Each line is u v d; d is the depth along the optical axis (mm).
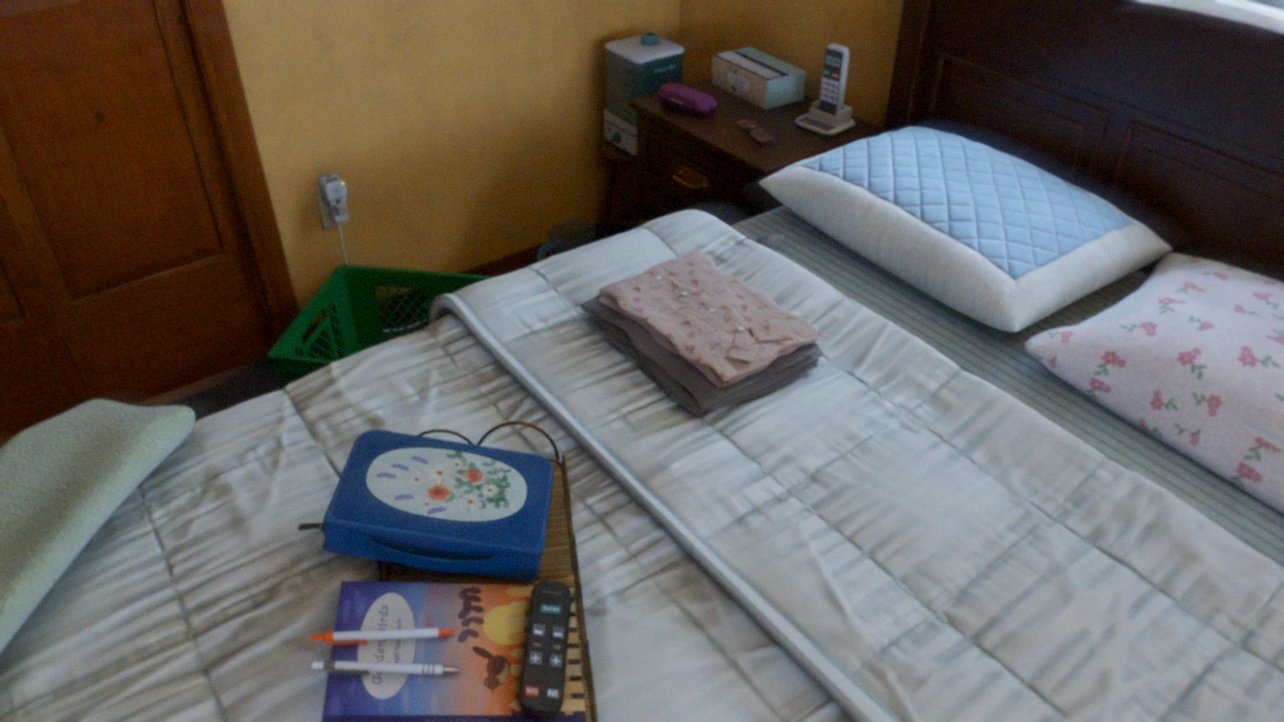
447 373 1430
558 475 1227
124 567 1127
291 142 2183
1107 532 1117
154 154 2034
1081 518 1139
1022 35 1772
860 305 1482
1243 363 1244
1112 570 1069
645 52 2402
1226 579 1046
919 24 1940
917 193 1615
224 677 990
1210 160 1576
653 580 1106
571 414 1301
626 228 2954
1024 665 970
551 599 1023
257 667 997
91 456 1197
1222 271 1467
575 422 1283
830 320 1474
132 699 966
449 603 1016
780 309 1409
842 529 1130
